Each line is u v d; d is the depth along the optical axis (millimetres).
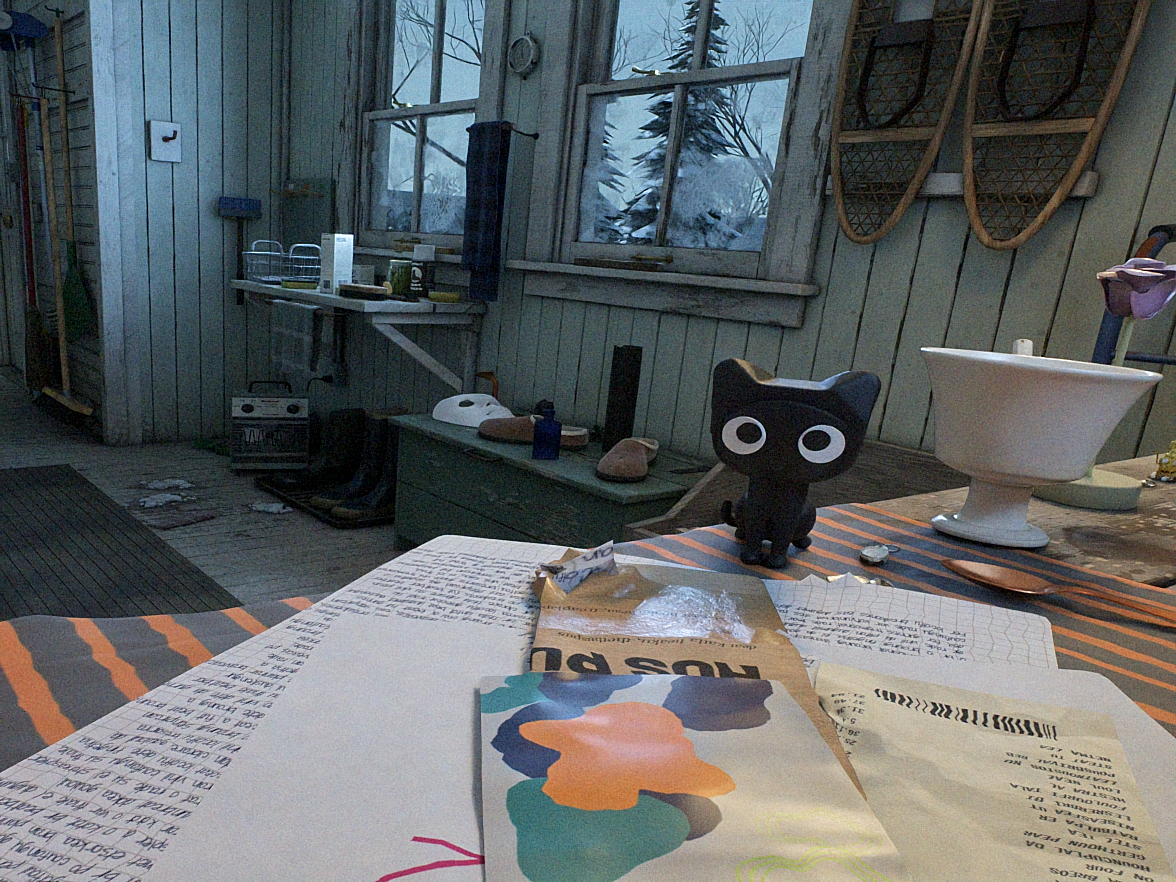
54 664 250
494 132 2549
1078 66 1493
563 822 192
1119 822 208
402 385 3291
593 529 2021
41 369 3929
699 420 2267
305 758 212
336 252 2892
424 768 212
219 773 205
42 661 251
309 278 3689
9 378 5048
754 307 2081
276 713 231
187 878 171
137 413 3733
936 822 204
